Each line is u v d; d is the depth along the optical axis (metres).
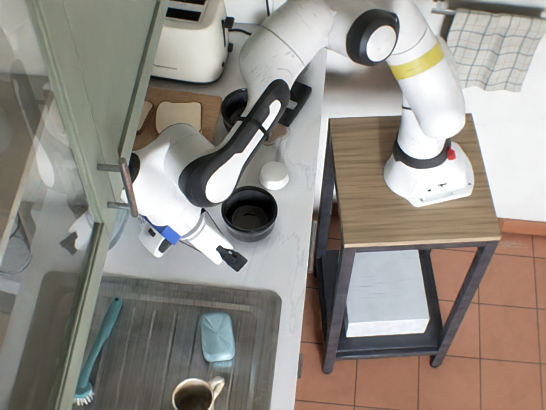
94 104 1.108
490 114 2.434
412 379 2.644
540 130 2.468
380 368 2.665
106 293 1.794
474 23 2.053
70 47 0.977
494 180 2.704
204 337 1.707
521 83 2.207
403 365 2.670
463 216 2.006
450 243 1.991
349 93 2.429
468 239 1.976
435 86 1.687
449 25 2.159
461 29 2.077
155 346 1.731
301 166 1.976
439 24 2.160
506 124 2.464
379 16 1.470
